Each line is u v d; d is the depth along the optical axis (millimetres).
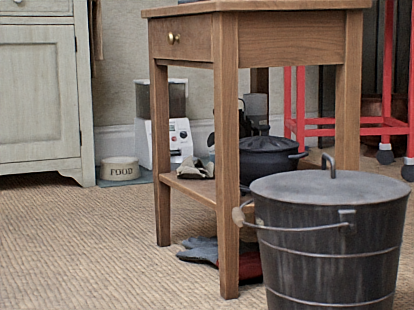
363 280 1250
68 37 2622
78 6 2622
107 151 3181
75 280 1684
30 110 2611
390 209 1239
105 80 3155
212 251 1777
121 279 1682
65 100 2649
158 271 1732
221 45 1444
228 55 1453
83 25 2637
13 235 2084
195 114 3336
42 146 2641
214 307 1498
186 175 1798
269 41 1493
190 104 3320
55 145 2658
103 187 2708
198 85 3322
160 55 1778
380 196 1230
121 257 1848
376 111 3153
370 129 2659
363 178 1315
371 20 3409
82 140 2694
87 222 2206
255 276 1615
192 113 3330
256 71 1955
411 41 2622
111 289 1618
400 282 1633
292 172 1403
